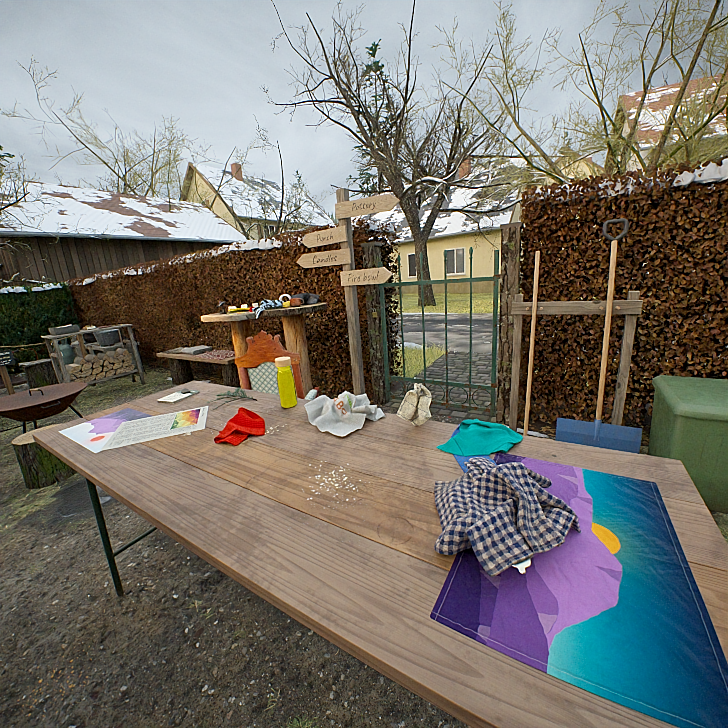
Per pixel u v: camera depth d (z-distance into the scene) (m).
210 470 0.871
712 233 1.945
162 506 0.734
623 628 0.407
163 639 1.151
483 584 0.490
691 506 0.599
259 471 0.850
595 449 0.819
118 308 5.774
